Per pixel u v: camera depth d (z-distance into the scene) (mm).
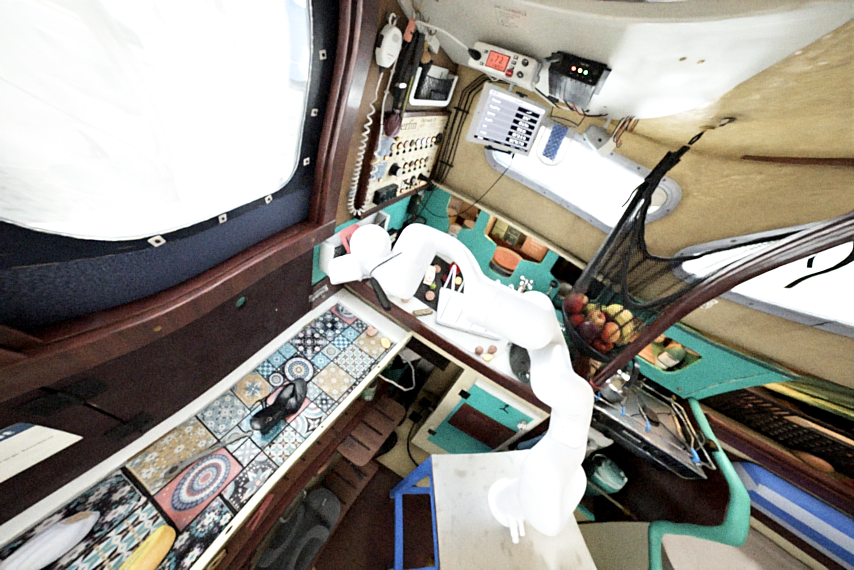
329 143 676
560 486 467
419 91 781
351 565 1077
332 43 534
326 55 539
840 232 455
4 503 503
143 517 528
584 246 1113
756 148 673
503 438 1102
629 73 509
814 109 552
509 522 683
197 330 565
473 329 1097
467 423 1176
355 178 825
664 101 549
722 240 828
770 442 1125
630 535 1061
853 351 885
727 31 403
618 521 1112
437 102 904
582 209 1030
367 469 1154
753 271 501
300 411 744
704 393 1078
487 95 719
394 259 552
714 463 949
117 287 445
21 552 483
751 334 947
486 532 679
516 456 869
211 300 558
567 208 1061
